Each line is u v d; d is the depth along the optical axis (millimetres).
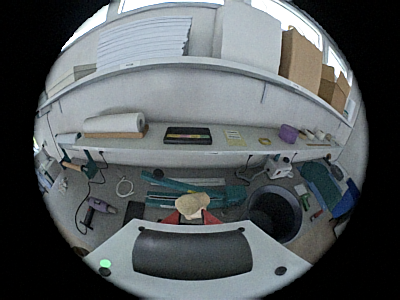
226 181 755
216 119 639
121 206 498
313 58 246
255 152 457
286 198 423
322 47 315
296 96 557
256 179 773
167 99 550
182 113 603
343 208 543
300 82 341
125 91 490
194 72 483
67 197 354
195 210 117
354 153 742
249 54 294
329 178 682
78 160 688
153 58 234
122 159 761
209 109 601
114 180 640
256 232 60
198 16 300
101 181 599
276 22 192
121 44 192
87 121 397
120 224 403
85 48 246
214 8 264
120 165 768
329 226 667
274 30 220
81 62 293
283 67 360
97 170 664
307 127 713
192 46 404
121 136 456
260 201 511
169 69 462
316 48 204
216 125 629
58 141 425
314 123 692
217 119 639
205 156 793
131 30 169
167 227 73
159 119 610
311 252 476
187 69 471
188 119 626
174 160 795
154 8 227
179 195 577
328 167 851
